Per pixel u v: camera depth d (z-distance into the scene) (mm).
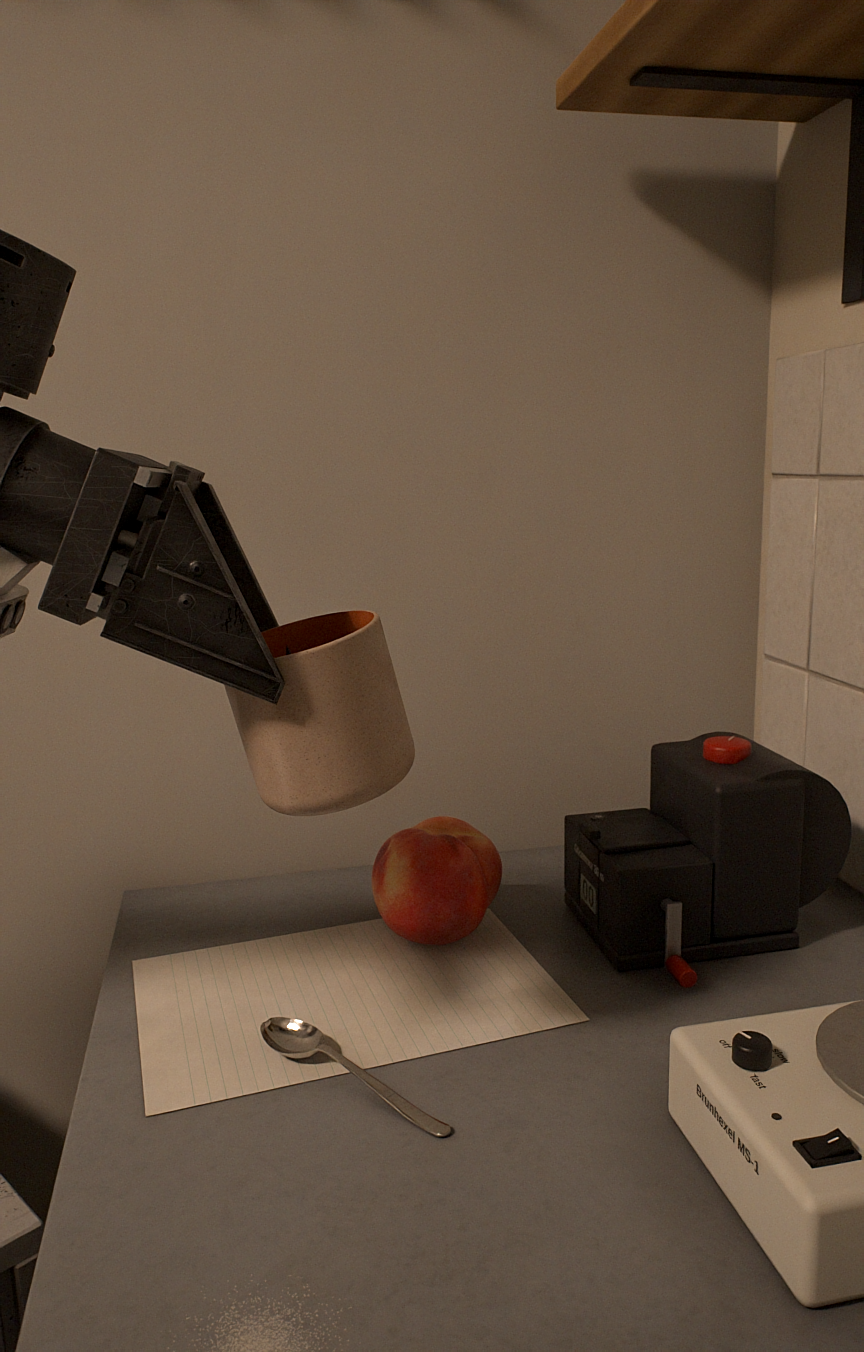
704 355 842
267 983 654
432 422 805
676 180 809
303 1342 387
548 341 812
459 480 819
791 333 819
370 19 739
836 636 776
